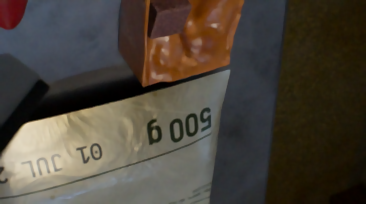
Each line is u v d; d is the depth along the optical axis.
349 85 1.776
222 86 0.313
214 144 0.328
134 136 0.296
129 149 0.297
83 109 0.284
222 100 0.320
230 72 0.338
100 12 0.274
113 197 0.303
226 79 0.313
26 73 0.078
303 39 1.552
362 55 1.707
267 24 0.326
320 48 1.606
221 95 0.318
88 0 0.267
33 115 0.297
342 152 2.015
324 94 1.752
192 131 0.310
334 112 1.836
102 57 0.291
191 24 0.269
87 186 0.293
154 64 0.270
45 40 0.271
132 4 0.261
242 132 0.380
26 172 0.280
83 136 0.286
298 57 1.591
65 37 0.274
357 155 2.074
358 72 1.753
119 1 0.274
